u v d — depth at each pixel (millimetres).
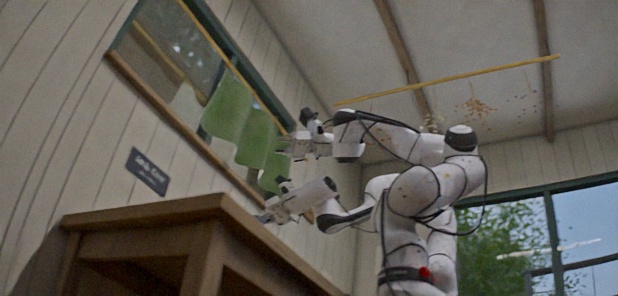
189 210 847
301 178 2463
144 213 907
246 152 1910
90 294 1117
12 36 988
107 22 1346
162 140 1520
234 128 1787
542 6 1954
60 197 1094
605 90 2426
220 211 829
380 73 2625
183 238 872
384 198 1075
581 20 2057
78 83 1210
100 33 1313
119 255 936
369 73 2637
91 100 1250
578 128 2735
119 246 954
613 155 2489
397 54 2370
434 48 2410
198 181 1664
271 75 2347
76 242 1024
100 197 1227
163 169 1501
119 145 1332
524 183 2724
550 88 2394
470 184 1145
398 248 962
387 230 1039
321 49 2527
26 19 1037
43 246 1008
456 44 2362
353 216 1599
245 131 1950
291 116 2493
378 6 2129
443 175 1102
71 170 1145
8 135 959
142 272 1224
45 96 1091
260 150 1936
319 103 2883
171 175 1533
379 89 2738
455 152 1252
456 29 2278
